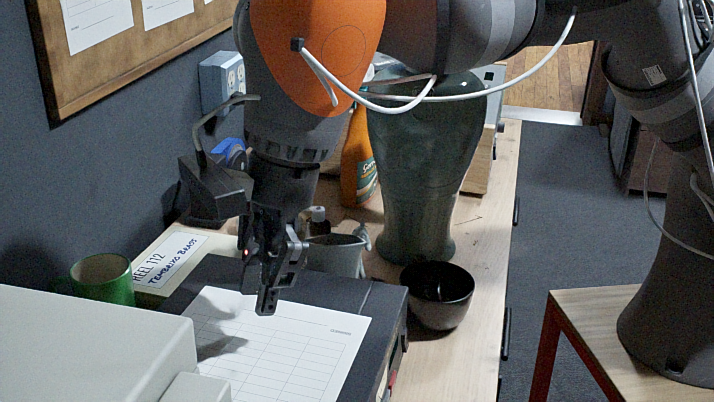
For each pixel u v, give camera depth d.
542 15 0.792
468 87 0.994
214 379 0.301
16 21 0.820
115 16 0.991
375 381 0.712
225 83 1.300
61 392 0.272
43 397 0.269
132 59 1.050
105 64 0.984
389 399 0.802
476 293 1.063
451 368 0.908
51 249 0.941
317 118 0.657
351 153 1.247
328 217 1.267
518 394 2.080
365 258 1.144
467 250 1.176
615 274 2.685
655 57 0.852
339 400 0.685
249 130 0.677
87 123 0.982
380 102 1.000
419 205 1.069
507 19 0.730
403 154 1.012
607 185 3.400
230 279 0.869
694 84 0.793
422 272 1.017
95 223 1.035
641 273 2.697
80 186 0.986
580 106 4.441
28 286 0.904
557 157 3.694
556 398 2.070
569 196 3.281
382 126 1.009
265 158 0.690
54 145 0.917
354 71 0.652
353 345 0.760
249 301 0.828
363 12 0.628
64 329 0.306
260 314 0.737
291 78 0.634
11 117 0.832
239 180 0.684
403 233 1.110
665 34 0.825
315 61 0.619
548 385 1.441
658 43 0.834
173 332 0.306
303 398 0.686
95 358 0.290
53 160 0.919
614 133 3.495
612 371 1.150
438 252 1.126
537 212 3.127
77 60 0.920
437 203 1.072
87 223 1.015
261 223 0.714
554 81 4.908
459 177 1.060
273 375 0.714
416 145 0.995
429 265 1.016
